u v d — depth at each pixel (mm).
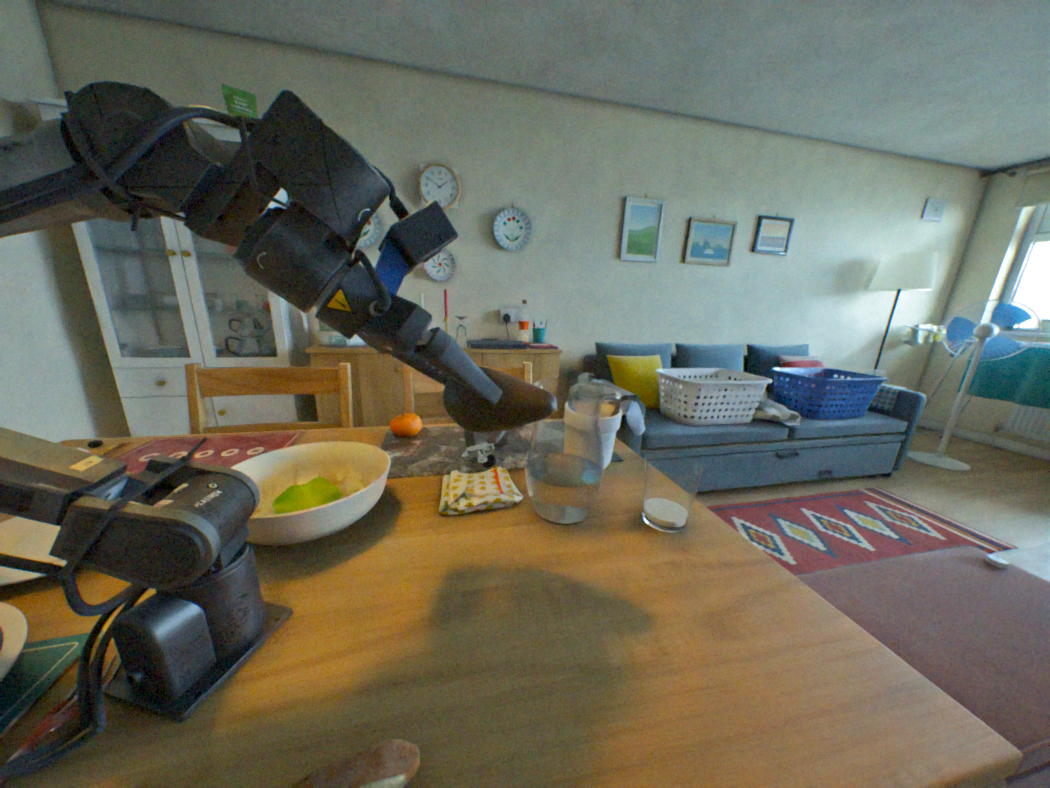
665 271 2573
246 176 224
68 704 265
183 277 1669
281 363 1860
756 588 405
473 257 2252
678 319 2702
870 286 2930
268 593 374
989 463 2676
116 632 258
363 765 223
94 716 245
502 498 542
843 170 2681
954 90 1958
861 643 341
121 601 266
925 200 2925
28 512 241
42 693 272
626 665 312
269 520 379
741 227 2616
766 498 2059
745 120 2341
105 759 238
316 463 567
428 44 1749
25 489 237
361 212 253
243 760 240
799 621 363
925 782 241
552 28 1620
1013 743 569
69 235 1681
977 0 1402
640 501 578
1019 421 2840
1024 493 2228
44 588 371
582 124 2189
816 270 2867
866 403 2246
